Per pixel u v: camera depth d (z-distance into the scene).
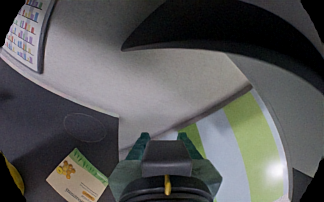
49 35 0.080
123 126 0.394
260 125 0.227
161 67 0.207
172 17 0.056
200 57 0.199
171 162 0.054
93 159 0.189
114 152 0.244
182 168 0.053
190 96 0.306
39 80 0.133
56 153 0.122
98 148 0.216
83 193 0.095
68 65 0.146
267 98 0.059
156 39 0.056
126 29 0.132
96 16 0.100
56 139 0.138
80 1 0.068
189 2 0.051
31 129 0.087
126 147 0.686
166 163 0.054
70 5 0.064
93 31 0.117
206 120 0.372
